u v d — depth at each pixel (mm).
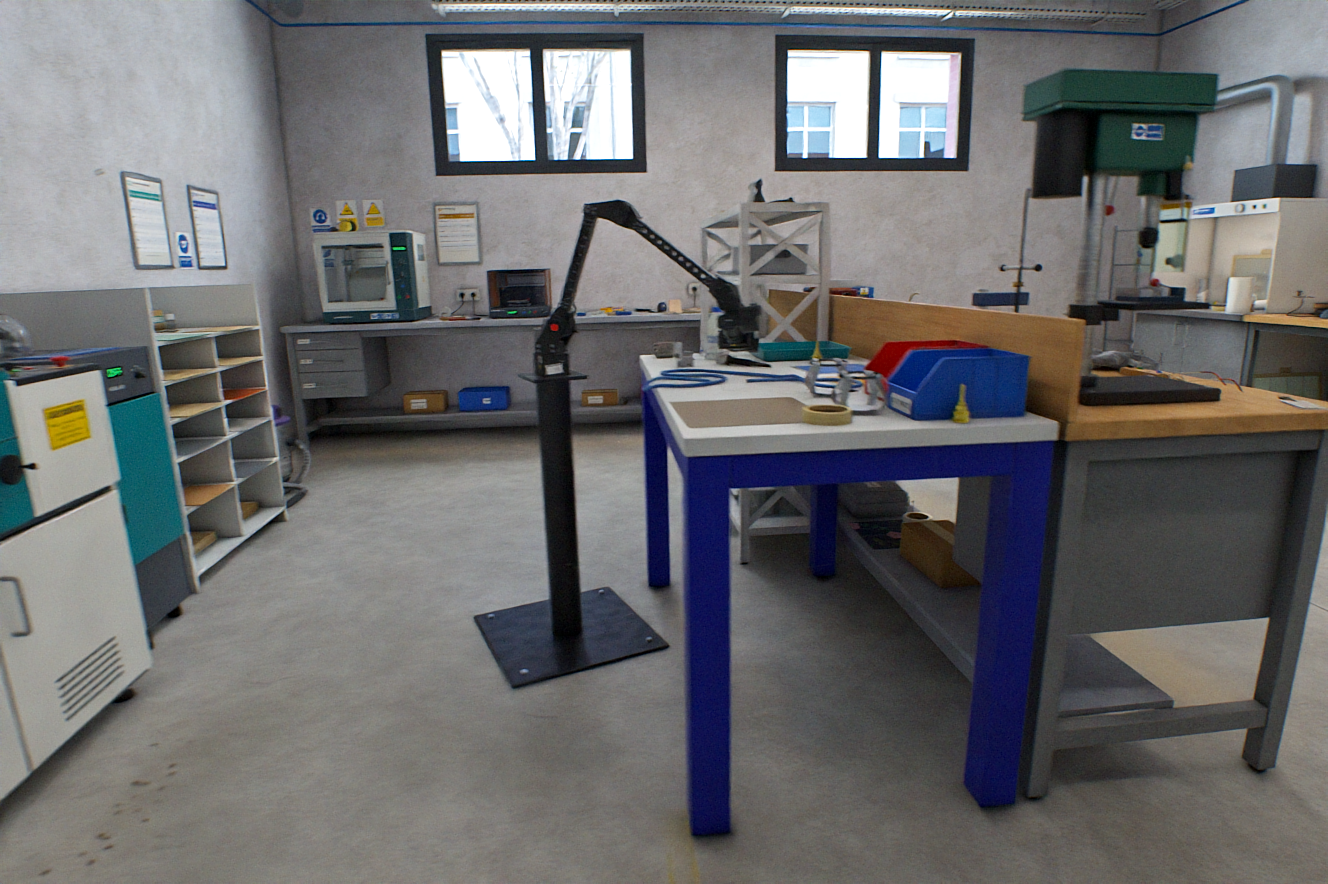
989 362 1459
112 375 2316
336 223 5493
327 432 5823
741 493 2989
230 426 3369
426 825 1631
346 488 4295
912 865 1489
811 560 2929
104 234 3308
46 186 2943
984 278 6054
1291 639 1628
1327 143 4431
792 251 2801
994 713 1573
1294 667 1646
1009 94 5742
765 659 2313
